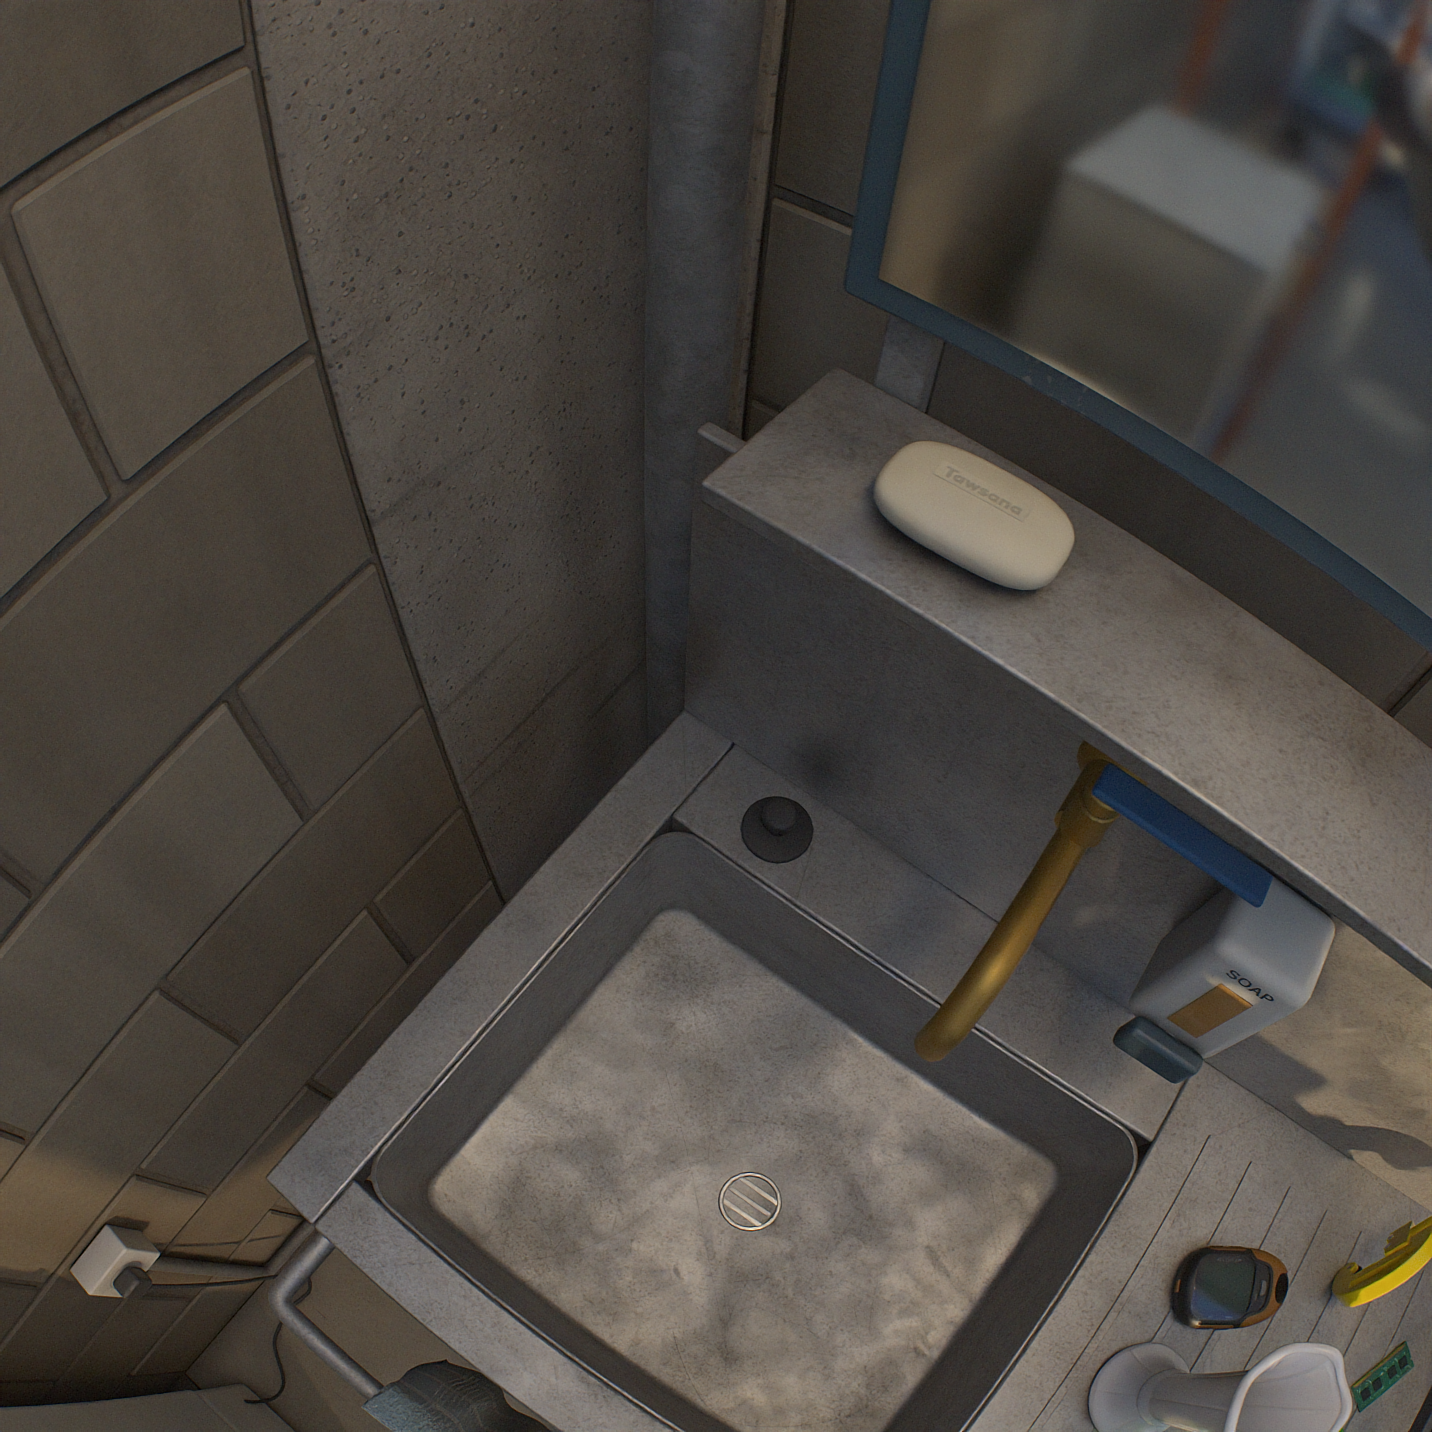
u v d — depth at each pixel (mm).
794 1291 734
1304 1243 618
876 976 734
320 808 811
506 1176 764
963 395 666
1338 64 204
